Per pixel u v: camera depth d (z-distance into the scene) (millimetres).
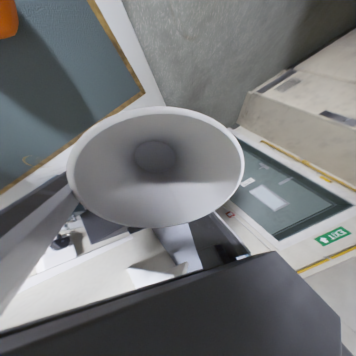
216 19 633
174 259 747
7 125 135
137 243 634
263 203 1522
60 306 280
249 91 1260
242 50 849
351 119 903
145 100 185
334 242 1119
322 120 981
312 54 1203
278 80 1178
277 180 1554
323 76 1071
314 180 1288
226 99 1217
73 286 322
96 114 169
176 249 761
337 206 1267
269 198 1536
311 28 964
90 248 433
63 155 200
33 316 244
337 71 1029
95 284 362
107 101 161
